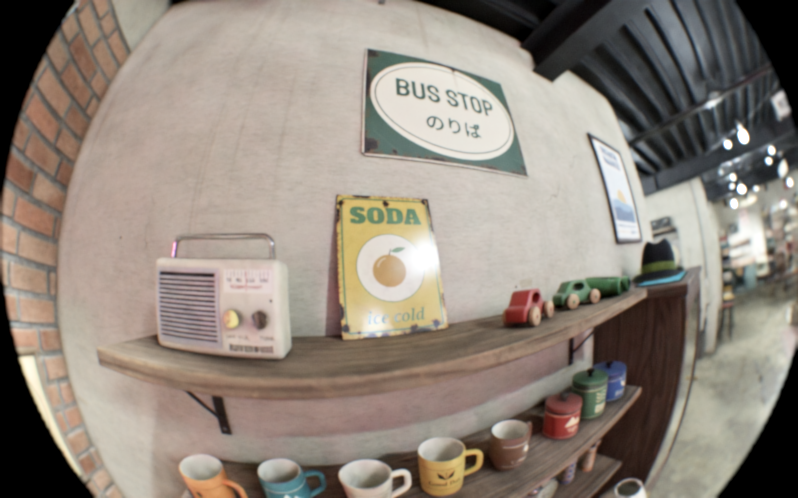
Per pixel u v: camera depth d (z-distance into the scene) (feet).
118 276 0.942
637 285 1.926
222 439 0.991
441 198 1.883
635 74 2.883
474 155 2.070
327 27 1.924
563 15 2.196
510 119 2.379
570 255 2.286
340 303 1.372
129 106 1.087
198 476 0.559
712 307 5.284
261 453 1.064
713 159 4.168
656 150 5.819
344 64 1.876
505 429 1.236
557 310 1.553
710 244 5.818
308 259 1.486
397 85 1.978
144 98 1.164
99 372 0.636
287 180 1.535
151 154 1.179
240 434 1.057
